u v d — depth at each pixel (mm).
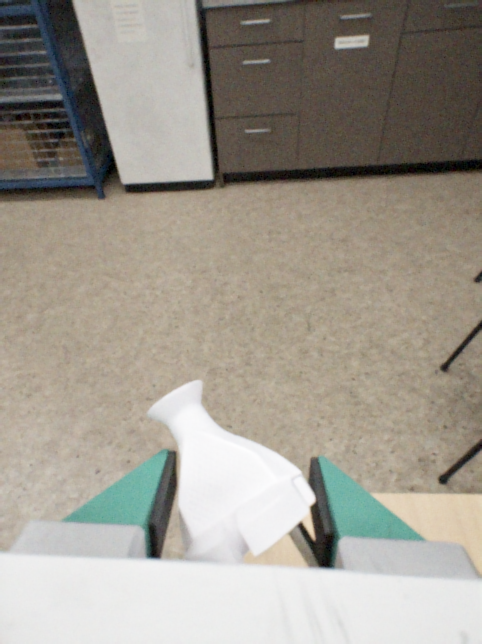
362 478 1186
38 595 60
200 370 1510
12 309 1829
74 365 1569
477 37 1932
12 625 56
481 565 188
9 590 60
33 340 1680
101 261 2047
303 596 60
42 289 1917
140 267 1990
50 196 2586
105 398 1449
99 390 1476
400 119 2187
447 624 57
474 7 1857
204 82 2147
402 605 59
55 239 2222
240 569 64
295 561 194
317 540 102
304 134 2256
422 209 2188
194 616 57
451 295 1704
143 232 2214
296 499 98
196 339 1623
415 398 1364
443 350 1500
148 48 1996
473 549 193
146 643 54
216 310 1735
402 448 1243
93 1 1880
